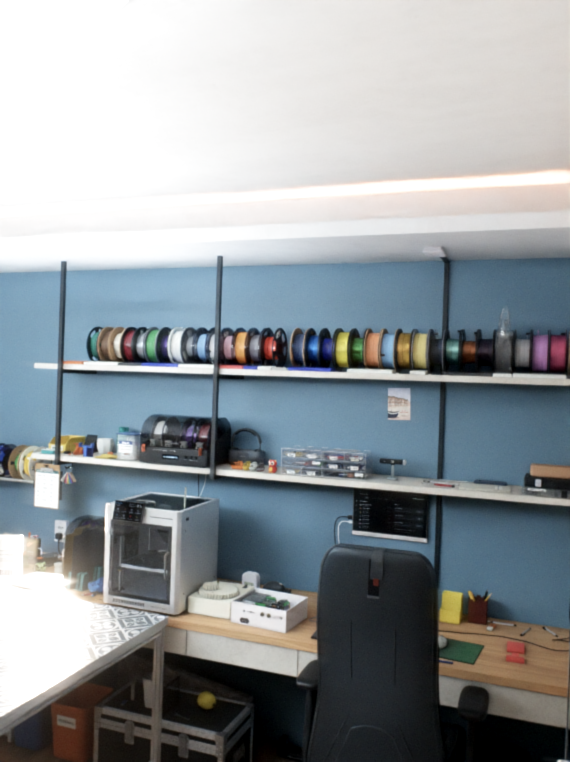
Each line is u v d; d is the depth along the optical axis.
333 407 3.434
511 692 2.517
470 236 2.696
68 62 1.738
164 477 3.763
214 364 3.316
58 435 3.630
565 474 2.881
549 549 3.077
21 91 1.930
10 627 2.752
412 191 2.823
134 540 3.347
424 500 3.254
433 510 3.257
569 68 1.678
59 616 2.895
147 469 3.801
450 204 2.783
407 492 3.283
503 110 1.952
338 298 3.431
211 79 1.812
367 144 2.276
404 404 3.309
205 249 3.171
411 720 2.210
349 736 2.278
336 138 2.229
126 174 2.715
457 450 3.222
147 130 2.212
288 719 3.498
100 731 3.125
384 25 1.505
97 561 3.519
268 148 2.349
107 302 3.903
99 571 3.479
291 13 1.469
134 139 2.302
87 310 3.950
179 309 3.742
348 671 2.250
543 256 3.061
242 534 3.598
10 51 1.686
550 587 3.074
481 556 3.179
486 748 3.071
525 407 3.119
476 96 1.863
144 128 2.194
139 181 2.809
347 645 2.236
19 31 1.584
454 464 3.226
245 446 3.597
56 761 3.268
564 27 1.486
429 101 1.908
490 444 3.171
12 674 2.329
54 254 3.444
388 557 2.183
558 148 2.249
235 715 3.100
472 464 3.198
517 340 2.944
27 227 3.520
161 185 2.859
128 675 3.728
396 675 2.194
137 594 3.177
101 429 3.908
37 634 2.690
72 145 2.383
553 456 3.076
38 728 3.339
